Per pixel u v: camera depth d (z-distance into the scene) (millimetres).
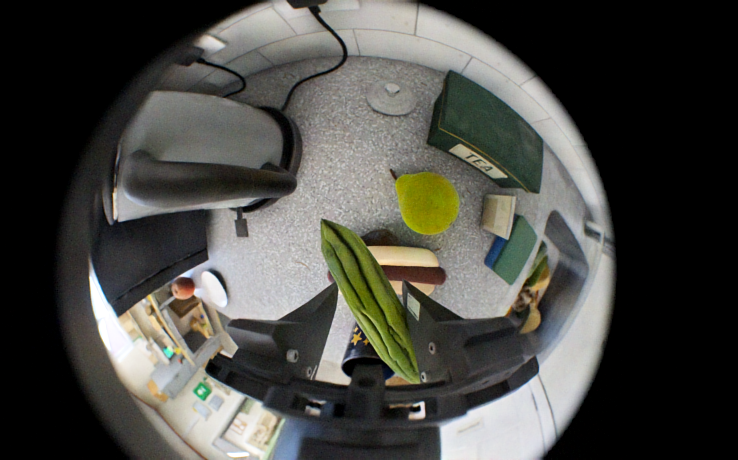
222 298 367
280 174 110
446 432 515
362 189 189
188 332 2213
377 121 142
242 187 76
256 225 250
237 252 287
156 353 1250
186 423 1103
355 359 251
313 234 232
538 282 215
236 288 334
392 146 154
